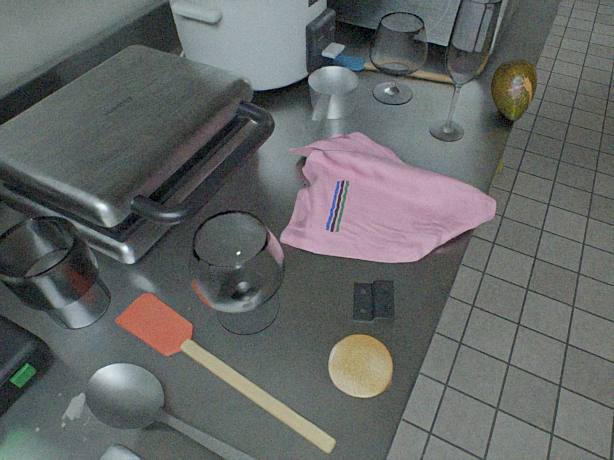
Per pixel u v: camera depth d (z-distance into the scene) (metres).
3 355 0.422
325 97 0.701
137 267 0.550
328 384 0.456
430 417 1.301
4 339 0.433
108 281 0.536
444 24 0.822
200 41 0.703
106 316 0.505
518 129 2.193
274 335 0.491
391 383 0.452
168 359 0.473
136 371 0.454
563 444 1.255
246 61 0.709
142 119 0.549
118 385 0.452
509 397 1.340
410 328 0.498
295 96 0.793
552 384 1.366
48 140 0.521
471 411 1.312
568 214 1.826
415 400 1.332
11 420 0.431
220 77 0.612
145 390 0.448
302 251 0.567
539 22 0.985
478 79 0.832
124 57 0.645
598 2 3.148
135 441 0.420
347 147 0.639
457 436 1.267
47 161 0.497
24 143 0.517
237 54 0.700
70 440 0.420
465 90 0.808
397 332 0.494
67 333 0.491
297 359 0.473
